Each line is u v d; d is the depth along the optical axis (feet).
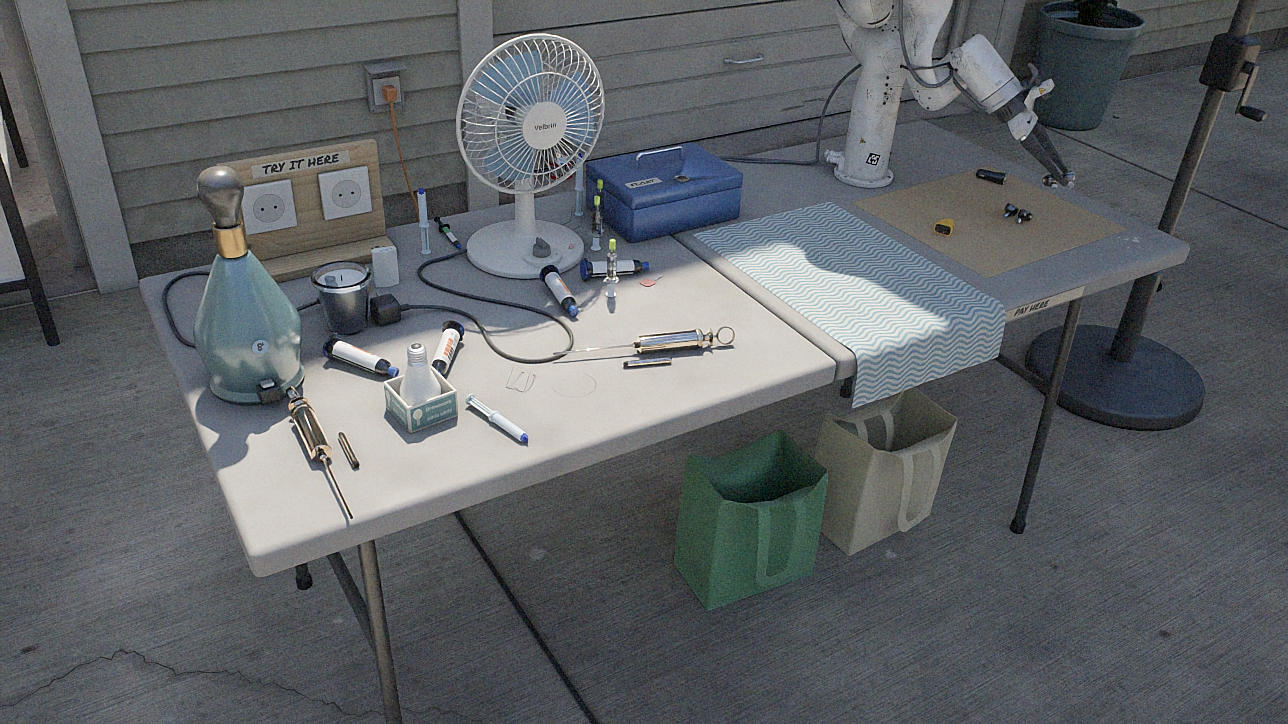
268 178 5.535
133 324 9.712
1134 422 8.977
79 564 7.150
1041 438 7.402
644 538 7.622
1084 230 6.705
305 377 4.943
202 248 10.588
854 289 5.904
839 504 7.466
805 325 5.555
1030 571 7.519
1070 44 14.487
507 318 5.475
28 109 9.603
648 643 6.797
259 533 4.052
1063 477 8.443
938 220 6.731
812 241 6.386
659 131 13.735
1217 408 9.374
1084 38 14.346
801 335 5.529
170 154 9.901
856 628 6.988
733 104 14.174
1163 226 8.734
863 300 5.804
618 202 6.242
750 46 13.817
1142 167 14.158
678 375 5.102
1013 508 8.093
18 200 11.752
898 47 6.610
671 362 5.196
